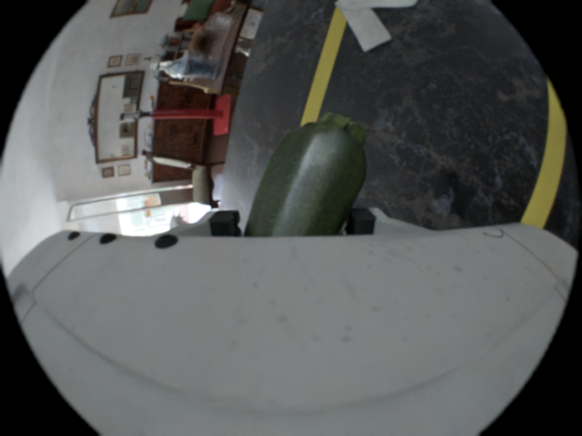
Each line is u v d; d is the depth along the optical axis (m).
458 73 0.165
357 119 0.310
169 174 2.989
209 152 3.097
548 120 0.064
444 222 0.228
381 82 0.261
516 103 0.107
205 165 1.925
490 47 0.101
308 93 0.379
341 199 0.086
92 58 1.345
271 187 0.086
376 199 0.309
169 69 0.619
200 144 3.051
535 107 0.079
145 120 2.644
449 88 0.184
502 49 0.084
